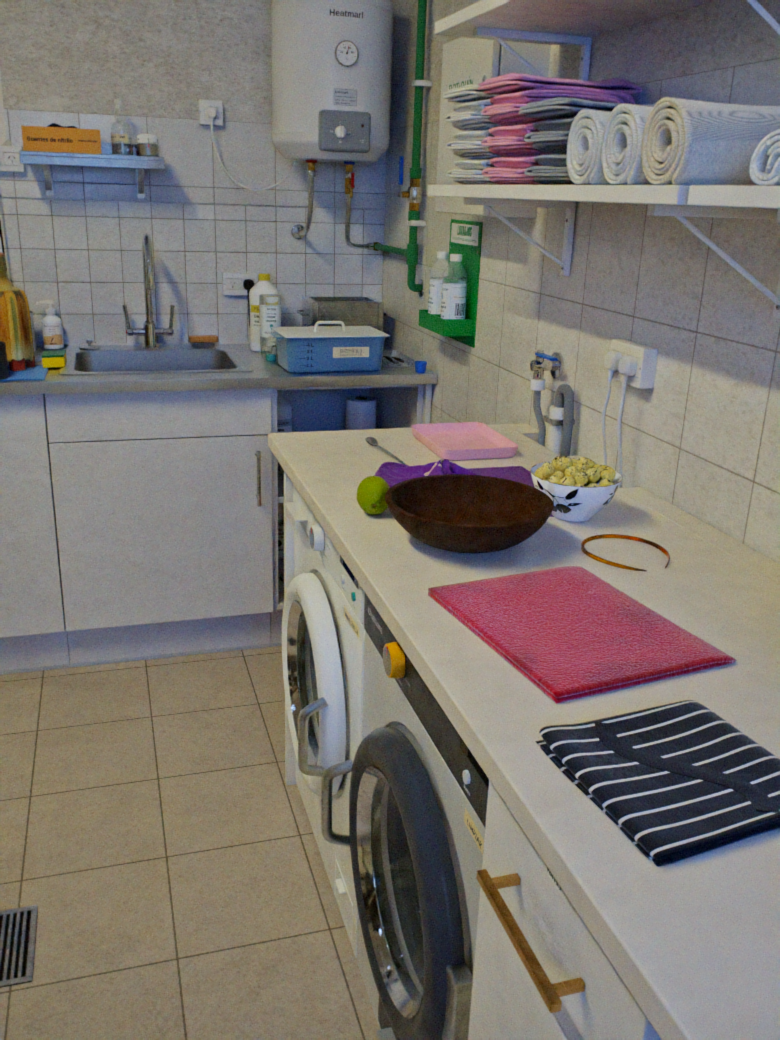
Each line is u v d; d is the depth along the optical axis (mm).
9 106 2749
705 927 679
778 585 1300
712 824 774
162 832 2128
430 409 2832
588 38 1789
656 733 908
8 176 2808
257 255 3087
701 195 1054
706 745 889
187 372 2635
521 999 888
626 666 1034
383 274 3226
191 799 2247
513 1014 910
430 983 1147
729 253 1447
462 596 1200
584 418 1925
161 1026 1637
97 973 1742
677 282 1583
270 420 2698
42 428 2522
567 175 1413
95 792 2260
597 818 795
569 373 1975
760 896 712
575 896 729
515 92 1637
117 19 2755
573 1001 779
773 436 1379
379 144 2759
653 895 709
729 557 1397
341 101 2645
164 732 2518
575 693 980
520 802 821
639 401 1721
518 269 2182
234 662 2904
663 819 777
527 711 957
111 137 2754
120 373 2583
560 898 790
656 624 1144
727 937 670
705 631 1151
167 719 2580
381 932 1450
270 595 2883
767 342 1378
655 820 775
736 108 1132
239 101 2924
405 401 2946
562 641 1091
